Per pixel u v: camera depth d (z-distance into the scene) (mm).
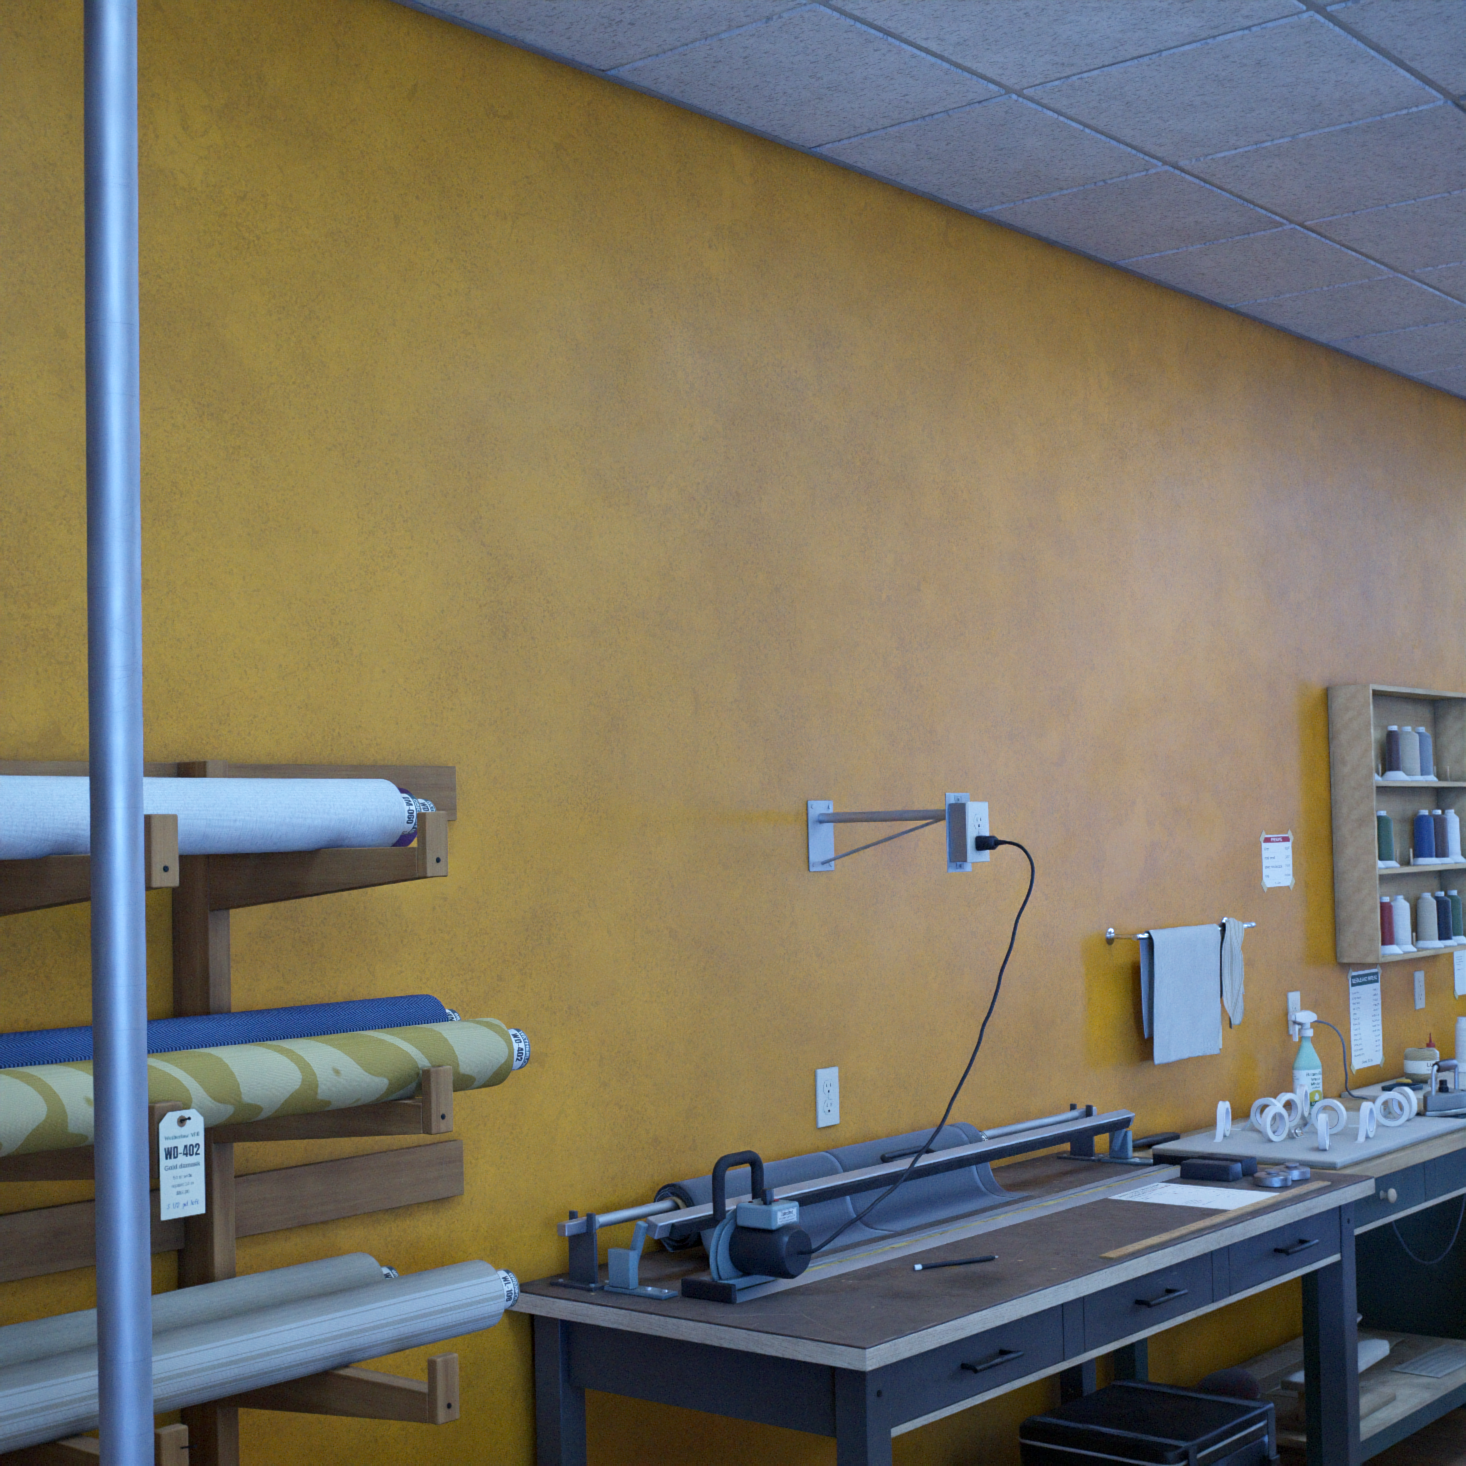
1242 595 5805
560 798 3756
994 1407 4710
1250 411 5894
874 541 4510
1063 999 5005
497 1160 3601
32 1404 2513
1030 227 4979
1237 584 5785
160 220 3164
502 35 3700
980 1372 3403
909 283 4654
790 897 4239
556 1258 3697
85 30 718
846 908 4377
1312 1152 4897
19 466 2966
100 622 706
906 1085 4510
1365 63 3936
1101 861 5166
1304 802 6042
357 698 3414
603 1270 3720
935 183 4622
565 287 3824
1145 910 5320
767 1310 3376
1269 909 5844
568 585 3796
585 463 3843
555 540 3776
